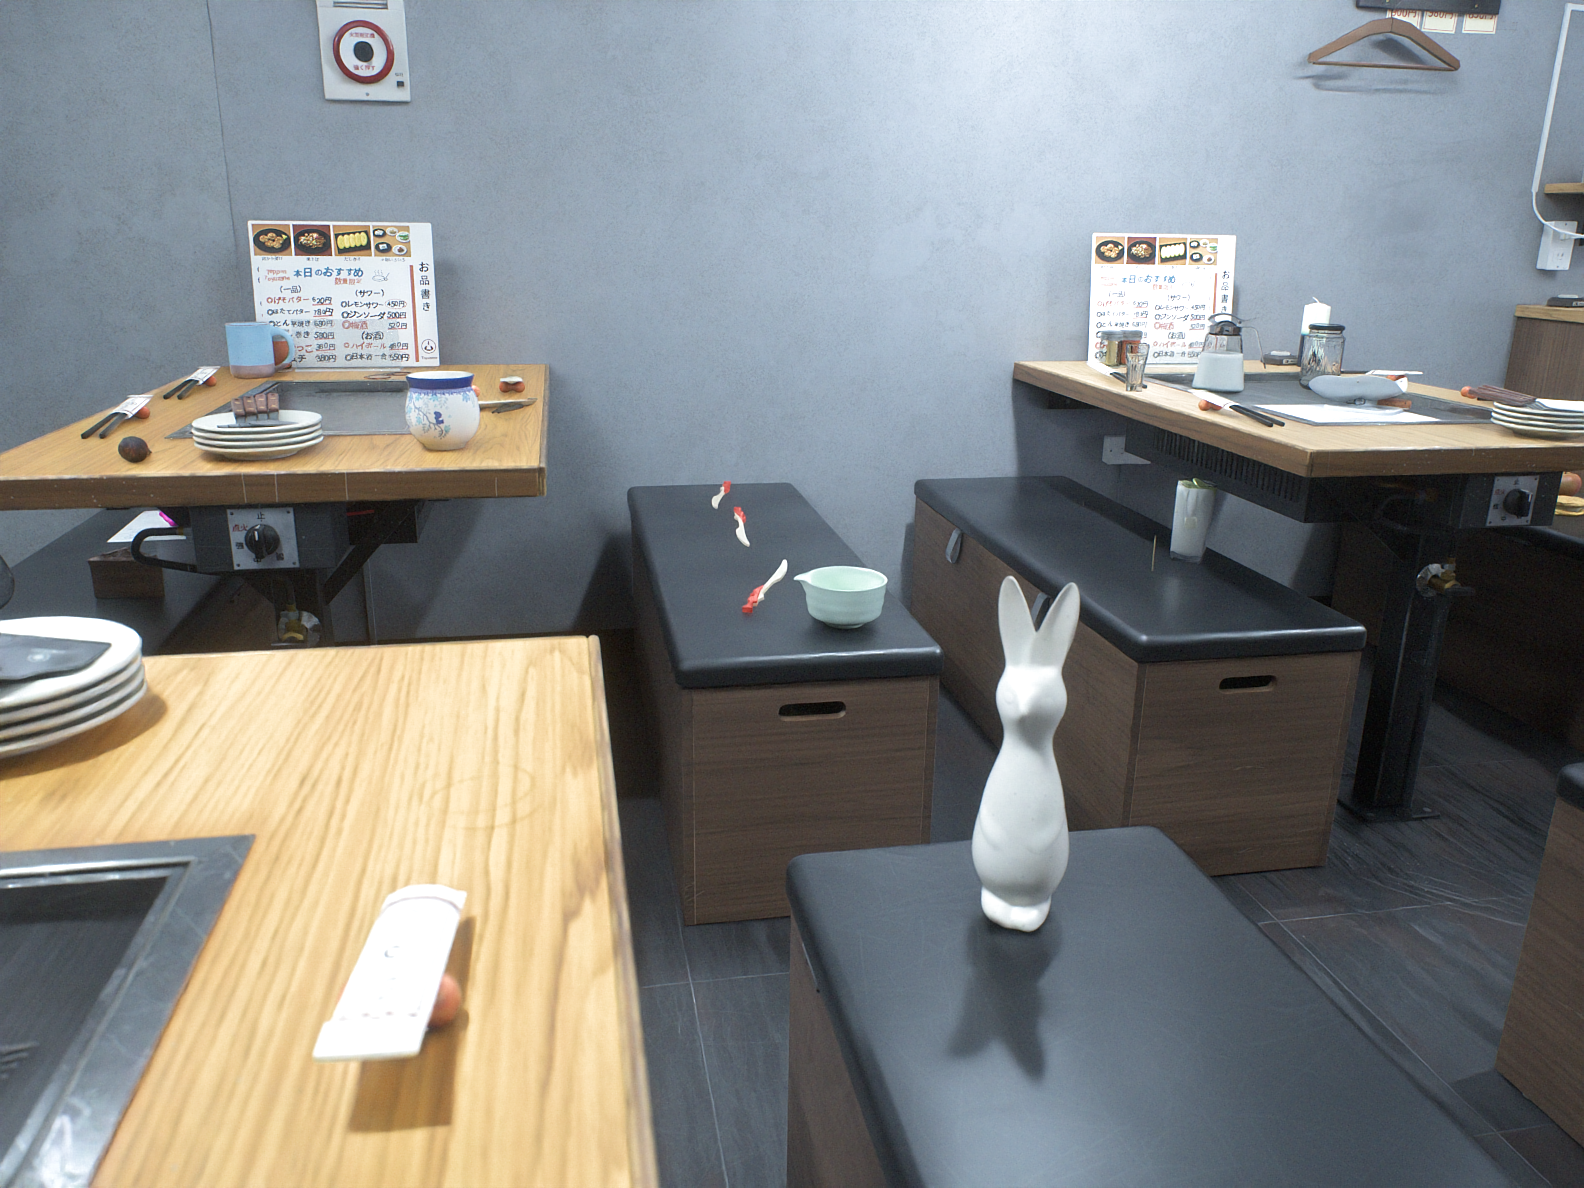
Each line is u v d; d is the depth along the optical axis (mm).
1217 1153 769
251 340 2302
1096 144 2753
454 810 635
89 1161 390
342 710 762
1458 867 1964
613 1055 450
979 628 2460
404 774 675
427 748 709
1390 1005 1609
